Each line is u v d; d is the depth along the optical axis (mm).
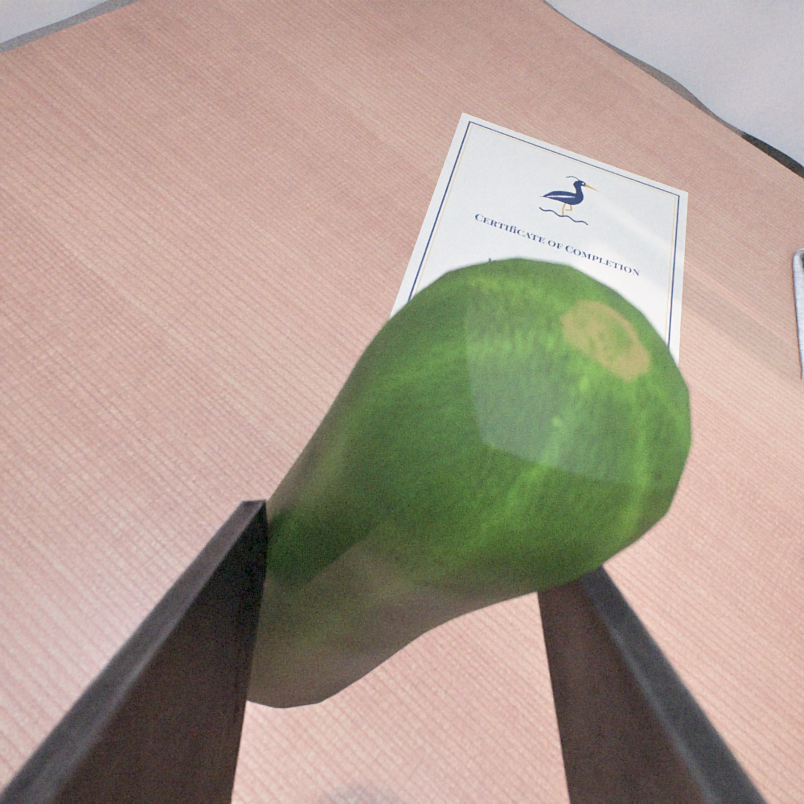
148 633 65
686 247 469
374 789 266
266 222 397
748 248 483
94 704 54
